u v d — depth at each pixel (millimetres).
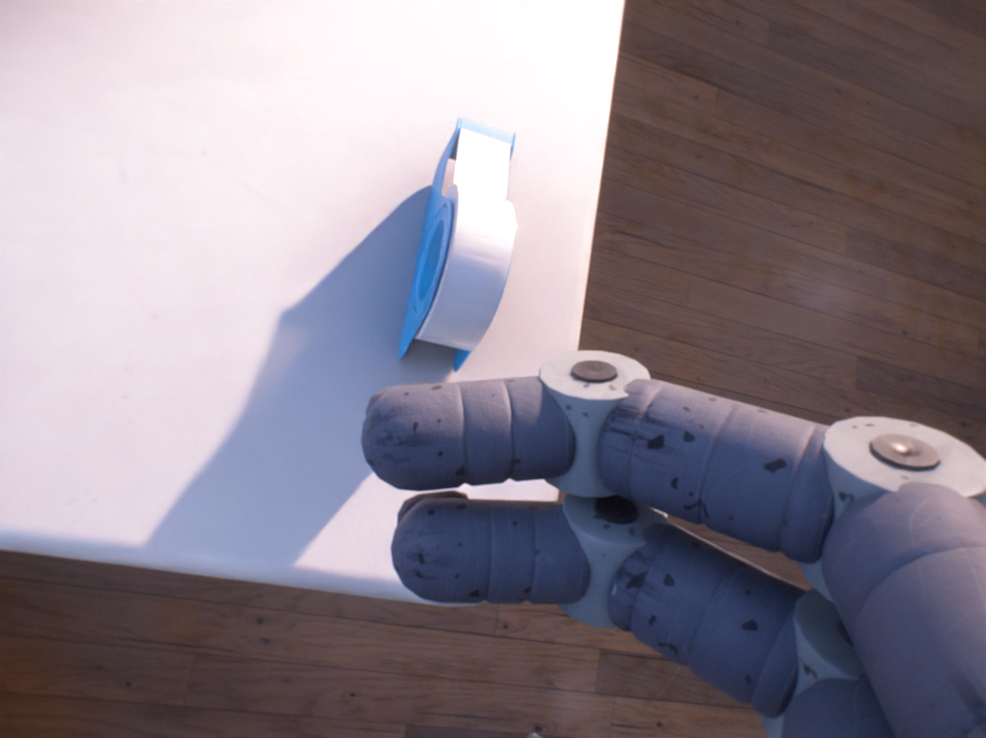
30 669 782
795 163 1261
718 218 1186
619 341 1087
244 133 209
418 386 94
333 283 210
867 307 1258
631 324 1099
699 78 1224
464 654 934
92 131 195
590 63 252
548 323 230
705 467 83
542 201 237
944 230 1352
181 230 198
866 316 1253
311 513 197
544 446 91
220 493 190
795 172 1257
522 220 233
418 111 228
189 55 207
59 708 785
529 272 231
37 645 788
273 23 217
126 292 191
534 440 91
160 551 184
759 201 1220
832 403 1197
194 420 191
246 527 191
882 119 1349
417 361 214
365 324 211
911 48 1408
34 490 177
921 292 1306
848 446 78
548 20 249
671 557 91
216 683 837
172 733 815
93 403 184
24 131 190
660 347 1108
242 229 204
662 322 1117
